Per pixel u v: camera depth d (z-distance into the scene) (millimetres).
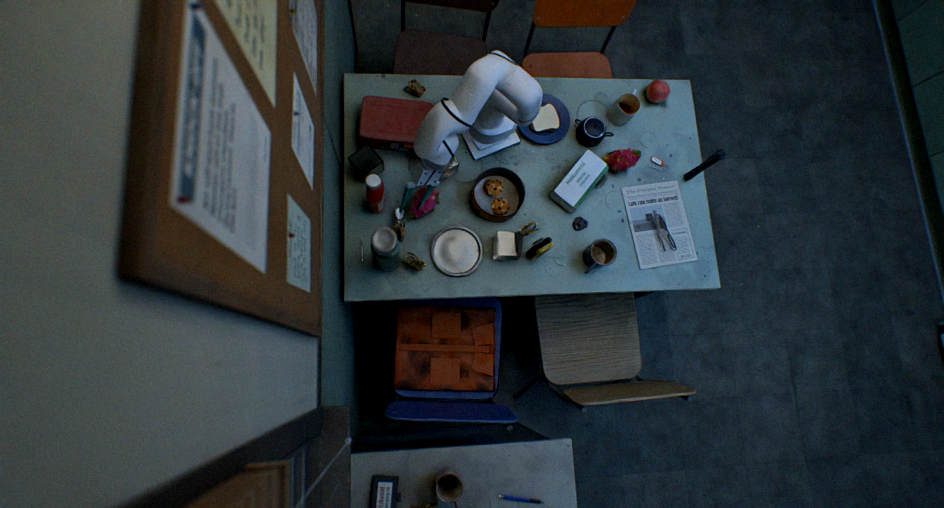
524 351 2389
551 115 1798
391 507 1493
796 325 2575
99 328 346
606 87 1884
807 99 2863
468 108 1302
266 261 726
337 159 1668
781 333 2556
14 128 275
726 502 2354
